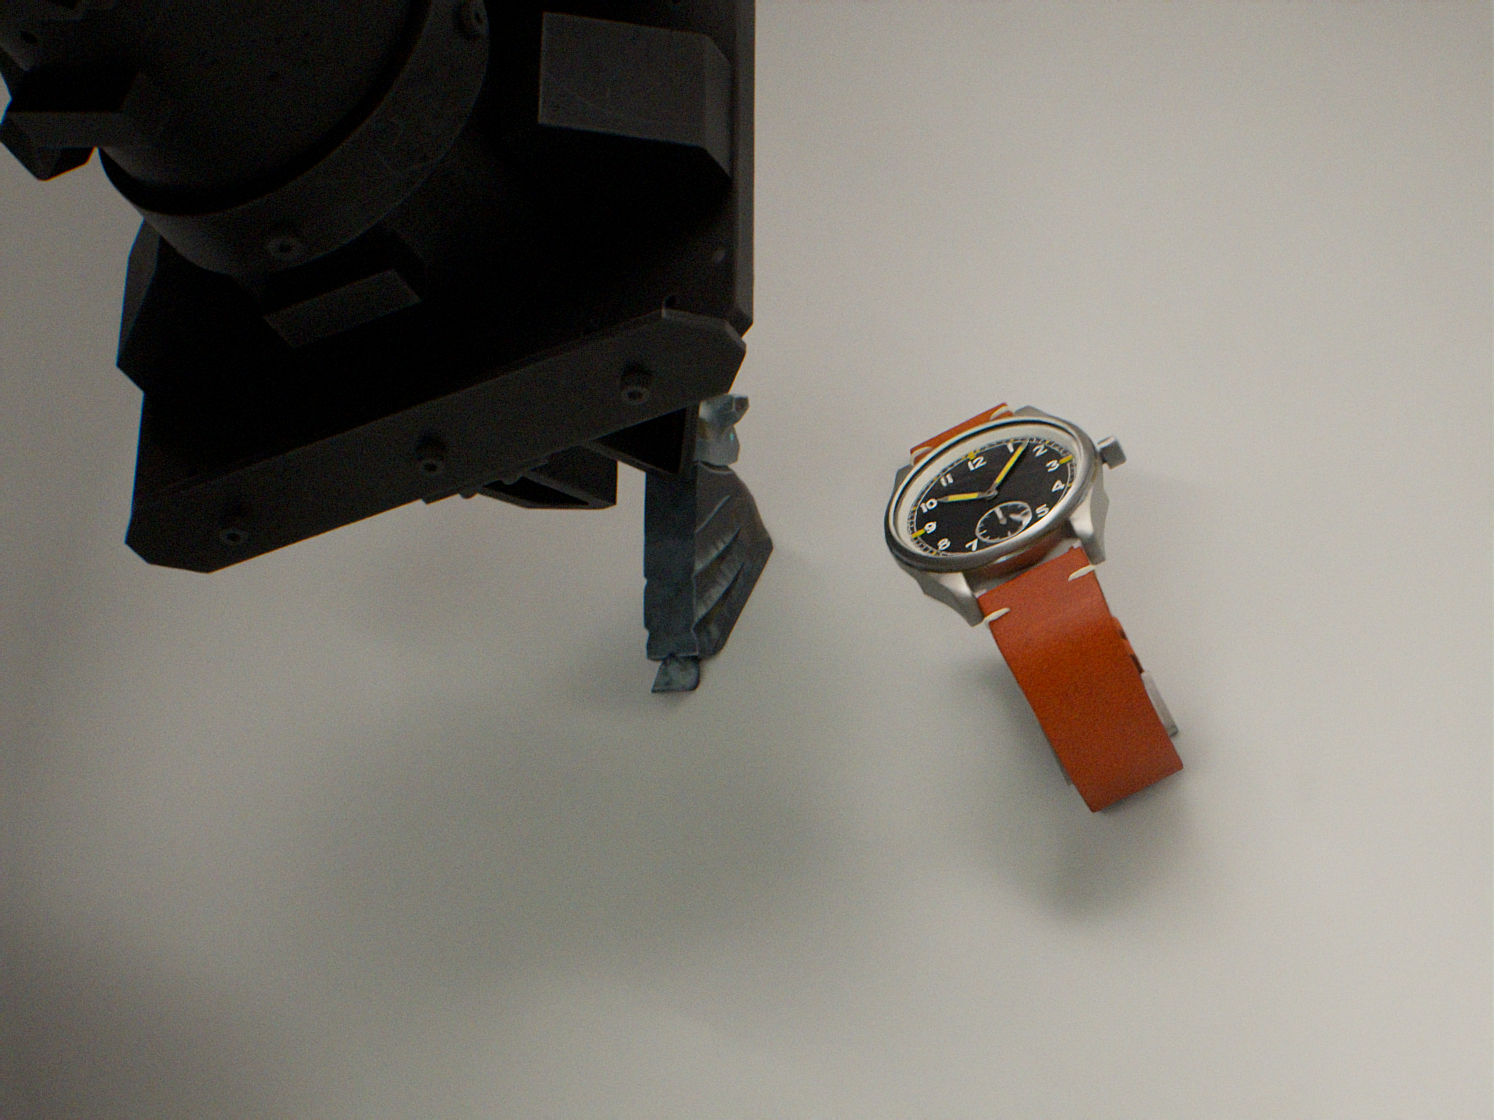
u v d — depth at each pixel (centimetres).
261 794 80.4
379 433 69.3
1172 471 77.0
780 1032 70.3
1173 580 74.8
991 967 69.5
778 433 82.5
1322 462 75.6
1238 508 75.6
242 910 78.1
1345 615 72.4
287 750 81.1
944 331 82.8
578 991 72.9
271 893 78.1
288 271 68.3
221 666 84.0
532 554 82.7
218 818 80.4
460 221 68.6
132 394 92.8
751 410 83.4
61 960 79.1
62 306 96.9
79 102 64.5
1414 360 76.7
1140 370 79.6
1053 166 85.6
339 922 76.7
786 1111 68.9
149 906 79.2
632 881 74.5
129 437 91.6
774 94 91.6
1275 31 86.1
